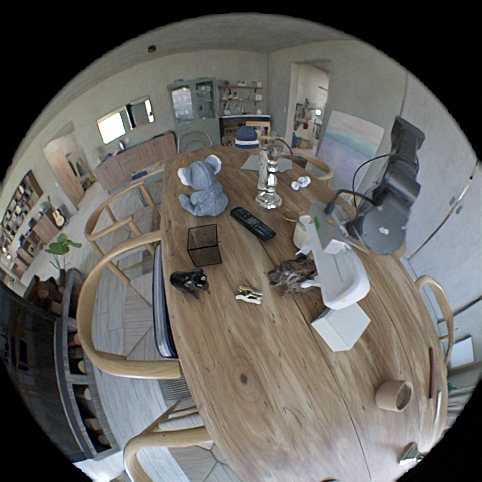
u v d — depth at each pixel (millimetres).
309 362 275
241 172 706
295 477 105
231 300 354
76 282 989
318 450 151
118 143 1801
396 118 94
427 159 487
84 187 3275
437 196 590
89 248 1516
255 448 173
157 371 309
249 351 294
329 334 269
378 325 301
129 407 646
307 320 325
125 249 540
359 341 287
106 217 1878
